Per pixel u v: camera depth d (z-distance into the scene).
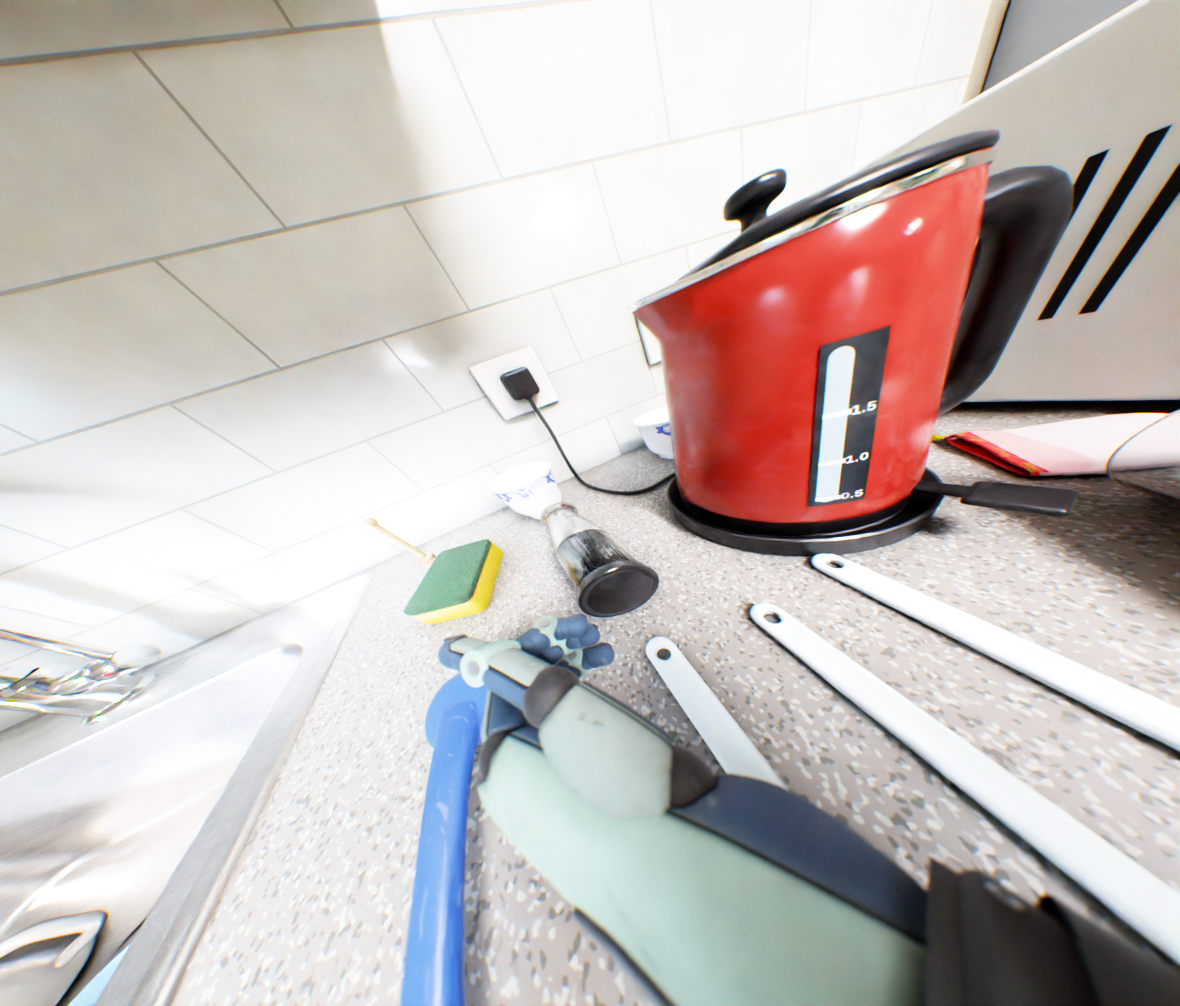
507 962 0.087
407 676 0.199
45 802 0.262
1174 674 0.095
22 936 0.202
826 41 0.288
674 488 0.278
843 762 0.101
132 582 0.293
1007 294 0.145
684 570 0.203
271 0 0.172
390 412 0.305
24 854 0.277
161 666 0.322
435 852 0.092
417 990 0.072
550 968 0.084
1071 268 0.180
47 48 0.156
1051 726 0.093
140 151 0.180
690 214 0.320
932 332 0.108
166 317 0.217
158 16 0.162
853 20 0.288
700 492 0.204
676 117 0.273
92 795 0.276
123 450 0.243
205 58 0.173
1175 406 0.191
